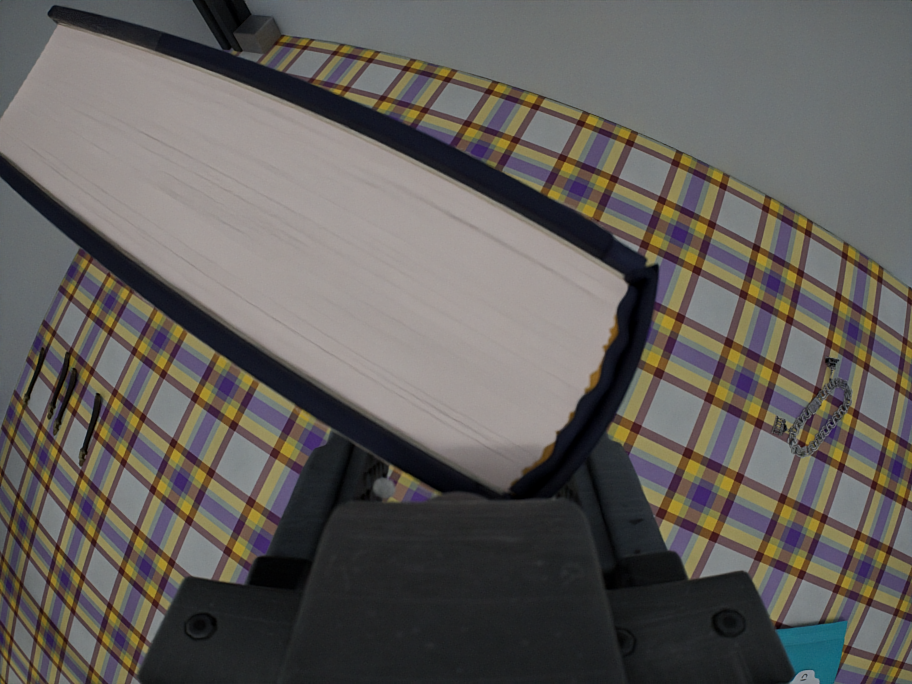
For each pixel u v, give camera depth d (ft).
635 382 1.266
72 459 1.364
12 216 1.218
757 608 0.170
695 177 1.400
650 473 1.203
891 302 1.233
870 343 1.212
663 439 1.221
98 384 1.422
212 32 1.665
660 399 1.248
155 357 1.421
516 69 1.456
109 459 1.350
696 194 1.385
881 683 0.918
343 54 1.668
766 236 1.331
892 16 0.590
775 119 1.087
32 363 1.484
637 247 1.358
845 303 1.252
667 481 1.193
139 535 1.278
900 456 1.111
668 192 1.394
